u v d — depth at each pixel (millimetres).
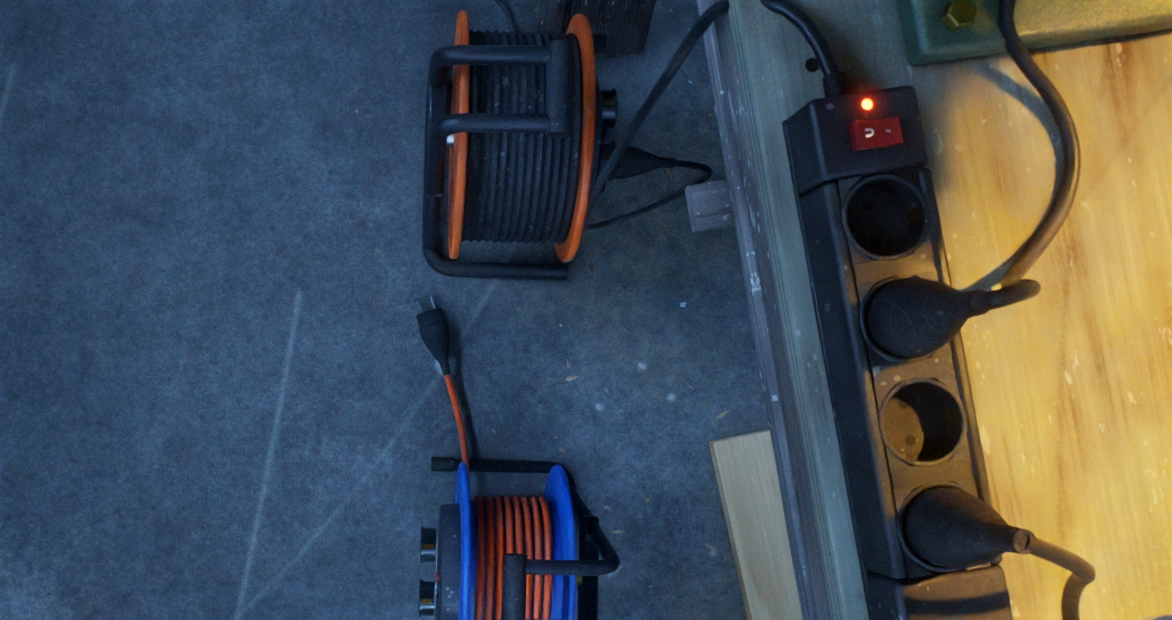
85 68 1448
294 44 1452
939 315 484
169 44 1451
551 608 1162
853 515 564
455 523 1196
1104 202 580
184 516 1408
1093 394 573
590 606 1223
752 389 1424
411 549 1407
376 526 1408
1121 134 583
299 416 1418
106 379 1420
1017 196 580
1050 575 566
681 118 1448
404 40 1454
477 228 1216
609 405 1421
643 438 1418
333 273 1431
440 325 1394
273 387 1420
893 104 540
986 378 573
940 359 532
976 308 456
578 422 1419
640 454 1417
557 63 1061
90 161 1440
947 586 524
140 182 1438
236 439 1415
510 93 1140
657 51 1454
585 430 1419
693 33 646
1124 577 566
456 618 1172
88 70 1448
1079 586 496
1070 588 507
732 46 621
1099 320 576
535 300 1430
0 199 1435
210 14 1454
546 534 1174
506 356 1425
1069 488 569
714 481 1415
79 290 1428
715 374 1425
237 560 1404
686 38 660
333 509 1410
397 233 1435
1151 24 569
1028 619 564
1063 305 576
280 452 1414
